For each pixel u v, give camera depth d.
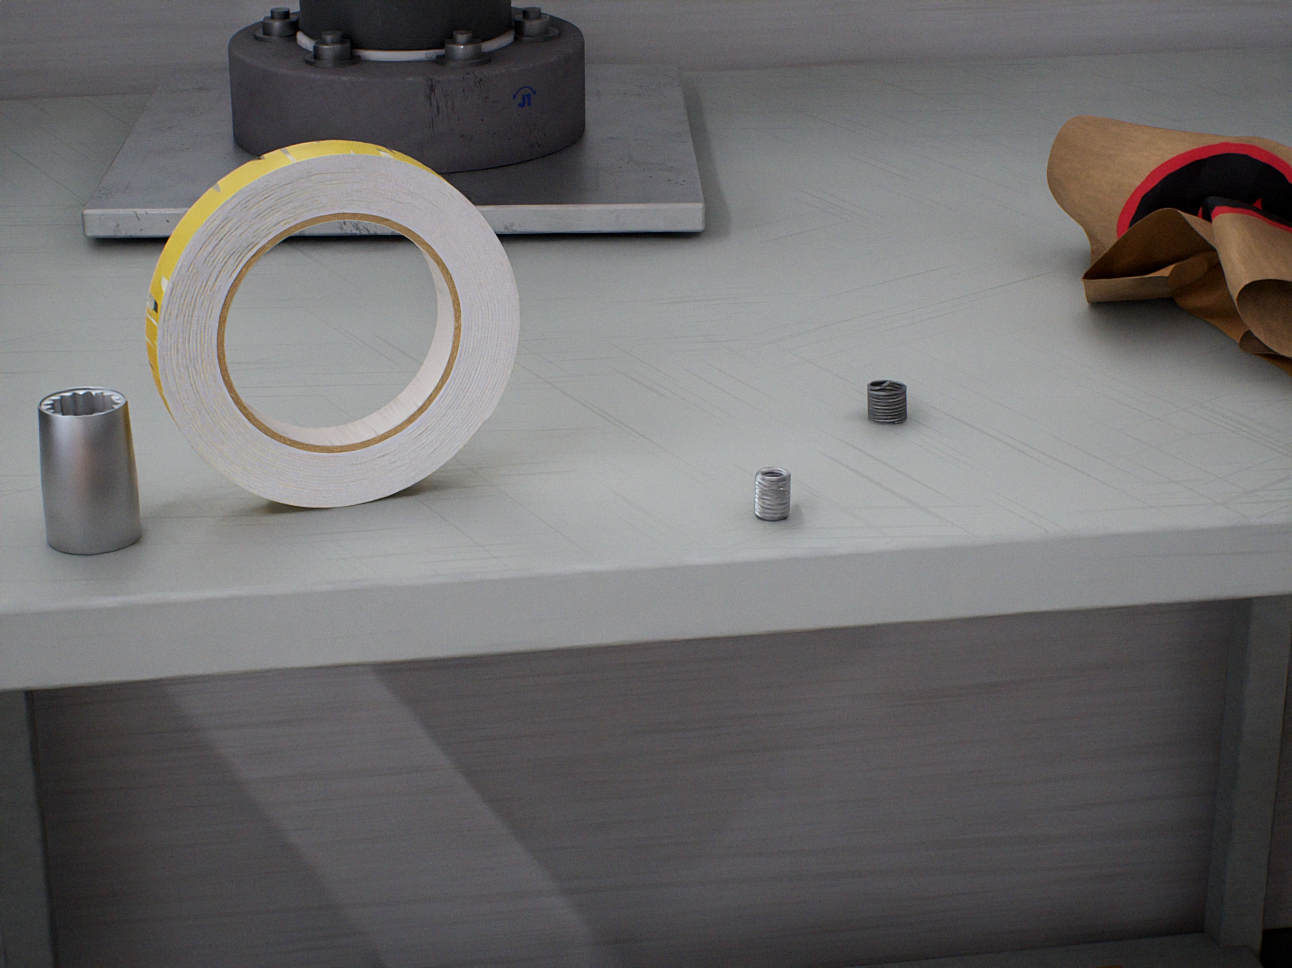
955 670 1.649
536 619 0.818
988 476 0.883
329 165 0.815
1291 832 1.740
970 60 1.464
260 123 1.195
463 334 0.853
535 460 0.897
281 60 1.189
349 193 0.821
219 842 1.605
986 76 1.428
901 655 1.638
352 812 1.613
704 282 1.084
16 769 1.497
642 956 1.688
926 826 1.688
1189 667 1.678
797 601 0.832
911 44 1.490
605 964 1.686
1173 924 1.751
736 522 0.846
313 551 0.825
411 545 0.829
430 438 0.862
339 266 1.105
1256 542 0.853
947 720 1.661
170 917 1.618
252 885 1.620
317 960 1.648
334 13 1.191
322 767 1.597
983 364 0.989
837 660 1.631
